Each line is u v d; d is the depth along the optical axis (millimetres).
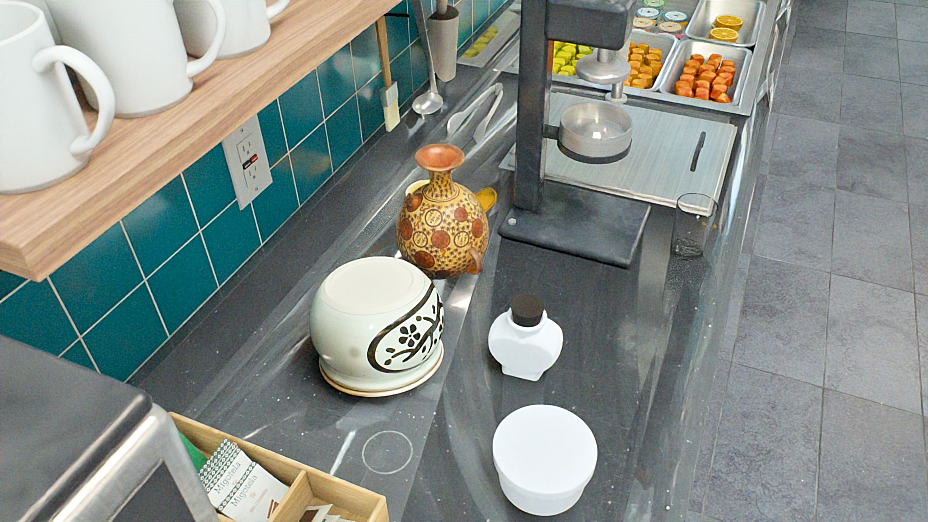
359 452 890
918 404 2059
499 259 1166
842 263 2527
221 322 967
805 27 4063
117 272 798
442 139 1450
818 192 2852
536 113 1103
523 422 838
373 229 1230
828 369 2162
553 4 972
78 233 455
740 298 2399
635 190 1291
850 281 2456
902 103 3387
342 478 863
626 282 1120
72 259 736
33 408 348
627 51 1487
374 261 965
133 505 352
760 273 2492
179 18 583
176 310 906
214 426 923
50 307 726
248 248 1016
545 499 778
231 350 1005
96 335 793
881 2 4326
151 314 866
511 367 965
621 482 854
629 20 971
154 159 500
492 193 1306
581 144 1066
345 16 680
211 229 930
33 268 431
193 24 581
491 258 1168
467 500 839
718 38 1865
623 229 1192
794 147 3106
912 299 2385
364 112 1229
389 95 1167
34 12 444
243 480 810
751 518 1798
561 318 1062
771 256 2560
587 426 915
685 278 1125
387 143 1296
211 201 916
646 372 982
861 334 2268
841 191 2855
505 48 1772
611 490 846
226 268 980
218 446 808
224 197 938
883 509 1812
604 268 1146
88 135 468
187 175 863
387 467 874
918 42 3894
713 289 1106
